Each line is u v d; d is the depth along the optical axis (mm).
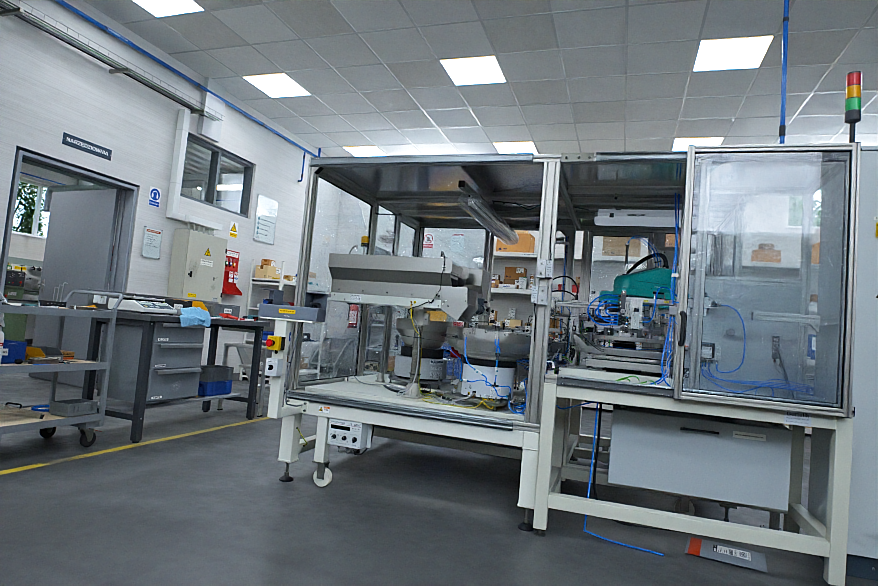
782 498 2472
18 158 4436
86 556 1934
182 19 5071
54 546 1986
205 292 6264
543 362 2635
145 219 5676
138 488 2700
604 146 7474
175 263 6005
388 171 3279
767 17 4265
